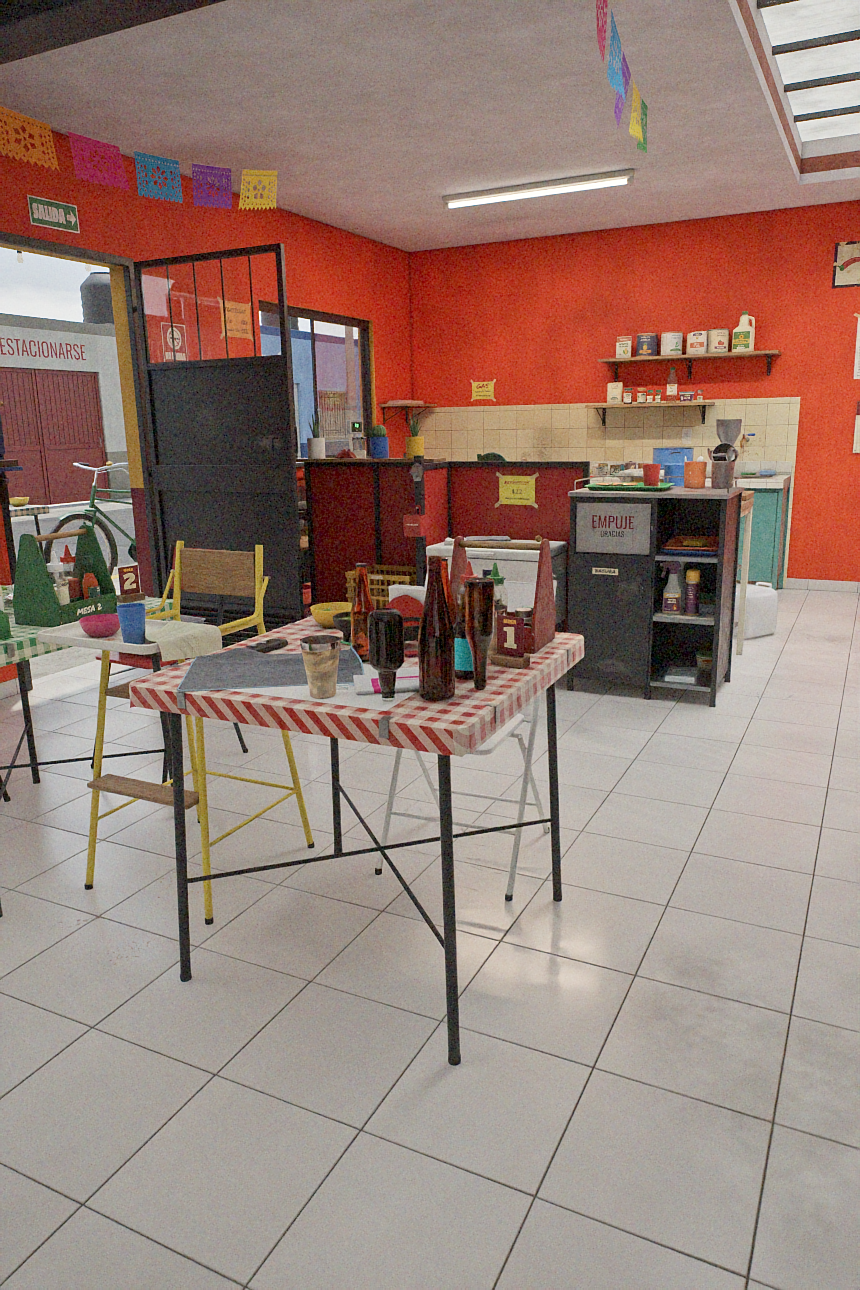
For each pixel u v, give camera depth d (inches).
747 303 256.48
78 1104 68.16
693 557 155.14
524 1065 71.35
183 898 81.20
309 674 70.04
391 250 288.55
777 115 177.26
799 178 221.80
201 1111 67.21
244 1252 55.65
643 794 122.70
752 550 250.21
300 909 95.14
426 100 159.60
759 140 186.30
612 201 235.46
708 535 170.39
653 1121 65.39
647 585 158.98
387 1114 66.56
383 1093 68.67
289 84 150.91
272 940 89.50
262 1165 62.18
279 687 73.73
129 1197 59.81
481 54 140.21
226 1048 74.02
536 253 280.02
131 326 194.33
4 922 93.72
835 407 252.32
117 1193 60.14
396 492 197.21
